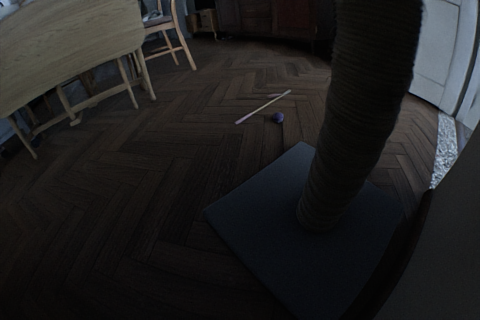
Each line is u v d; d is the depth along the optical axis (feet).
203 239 1.203
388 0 0.238
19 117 2.293
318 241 0.955
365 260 0.757
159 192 1.595
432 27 1.296
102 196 1.622
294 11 4.211
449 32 1.026
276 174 1.447
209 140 2.087
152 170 1.886
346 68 0.461
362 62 0.394
